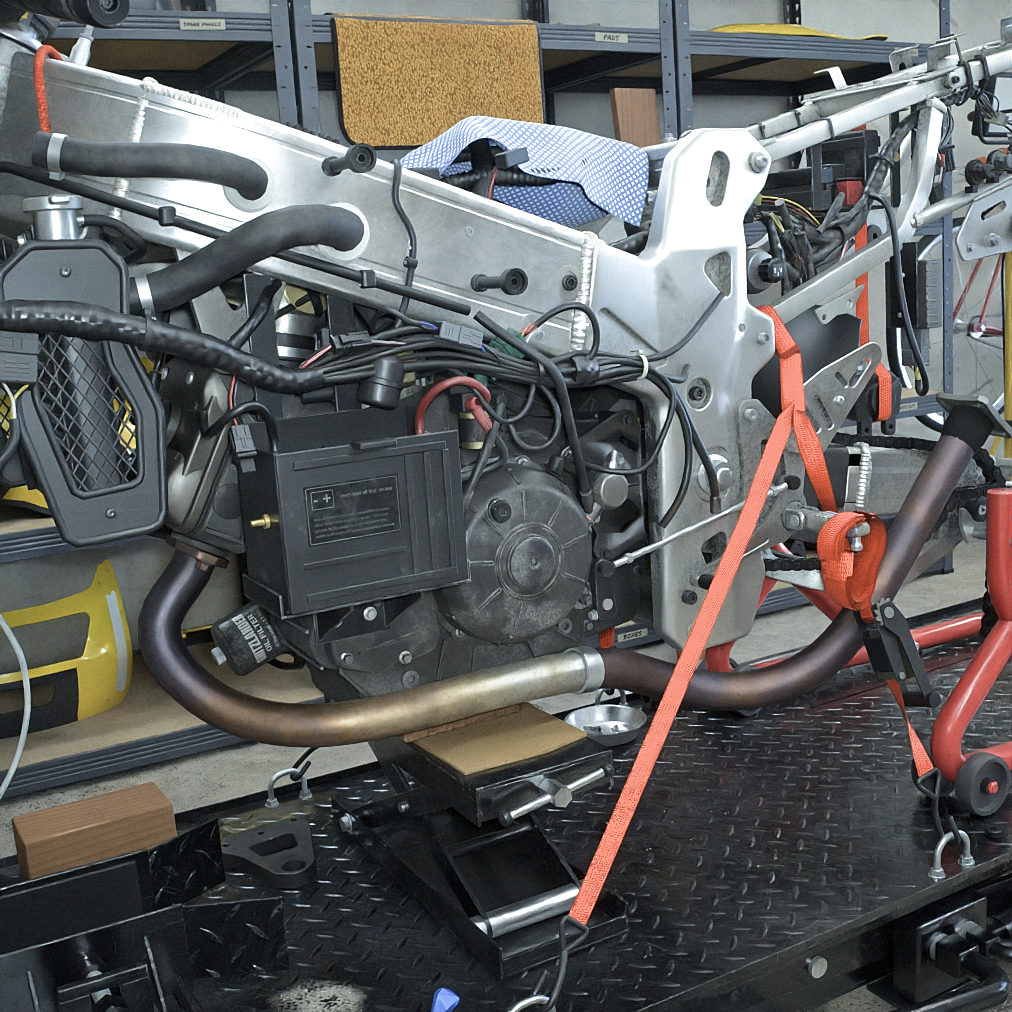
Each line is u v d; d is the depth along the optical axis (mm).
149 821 1504
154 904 1328
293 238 985
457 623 1209
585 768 1256
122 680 2570
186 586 1203
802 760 1697
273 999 1208
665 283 1263
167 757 2398
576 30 2625
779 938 1258
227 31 2266
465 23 2496
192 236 1027
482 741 1303
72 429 991
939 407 3322
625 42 2686
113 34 2167
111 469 1004
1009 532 1480
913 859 1400
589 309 1147
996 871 1445
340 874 1459
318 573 1022
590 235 1205
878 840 1452
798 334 1567
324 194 1055
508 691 1237
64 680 2442
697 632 1248
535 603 1215
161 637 1192
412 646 1201
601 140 1341
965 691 1494
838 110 1627
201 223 1014
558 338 1196
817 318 1435
